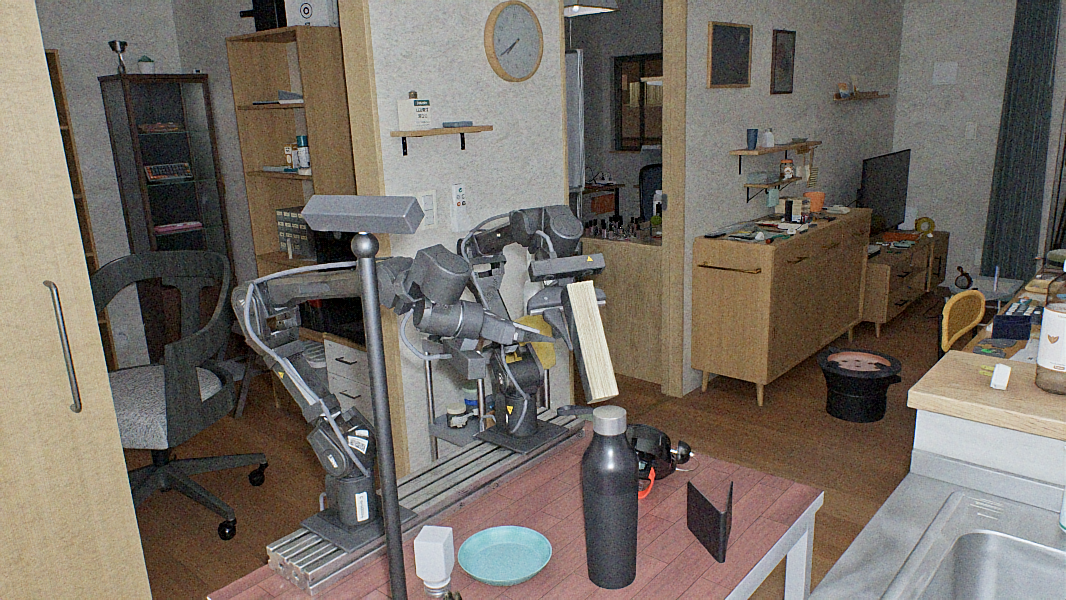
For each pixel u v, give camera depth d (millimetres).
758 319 3510
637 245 3873
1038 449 1129
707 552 1197
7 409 1559
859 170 5246
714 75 3573
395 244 2309
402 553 839
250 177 3564
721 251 3561
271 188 3652
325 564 1137
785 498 1346
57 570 1675
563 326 1231
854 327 4791
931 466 1227
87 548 1716
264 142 3591
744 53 3758
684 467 1473
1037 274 3027
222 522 2674
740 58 3735
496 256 1582
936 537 1066
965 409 1158
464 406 2472
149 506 2936
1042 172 5029
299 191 3767
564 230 1247
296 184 3749
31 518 1621
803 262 3679
